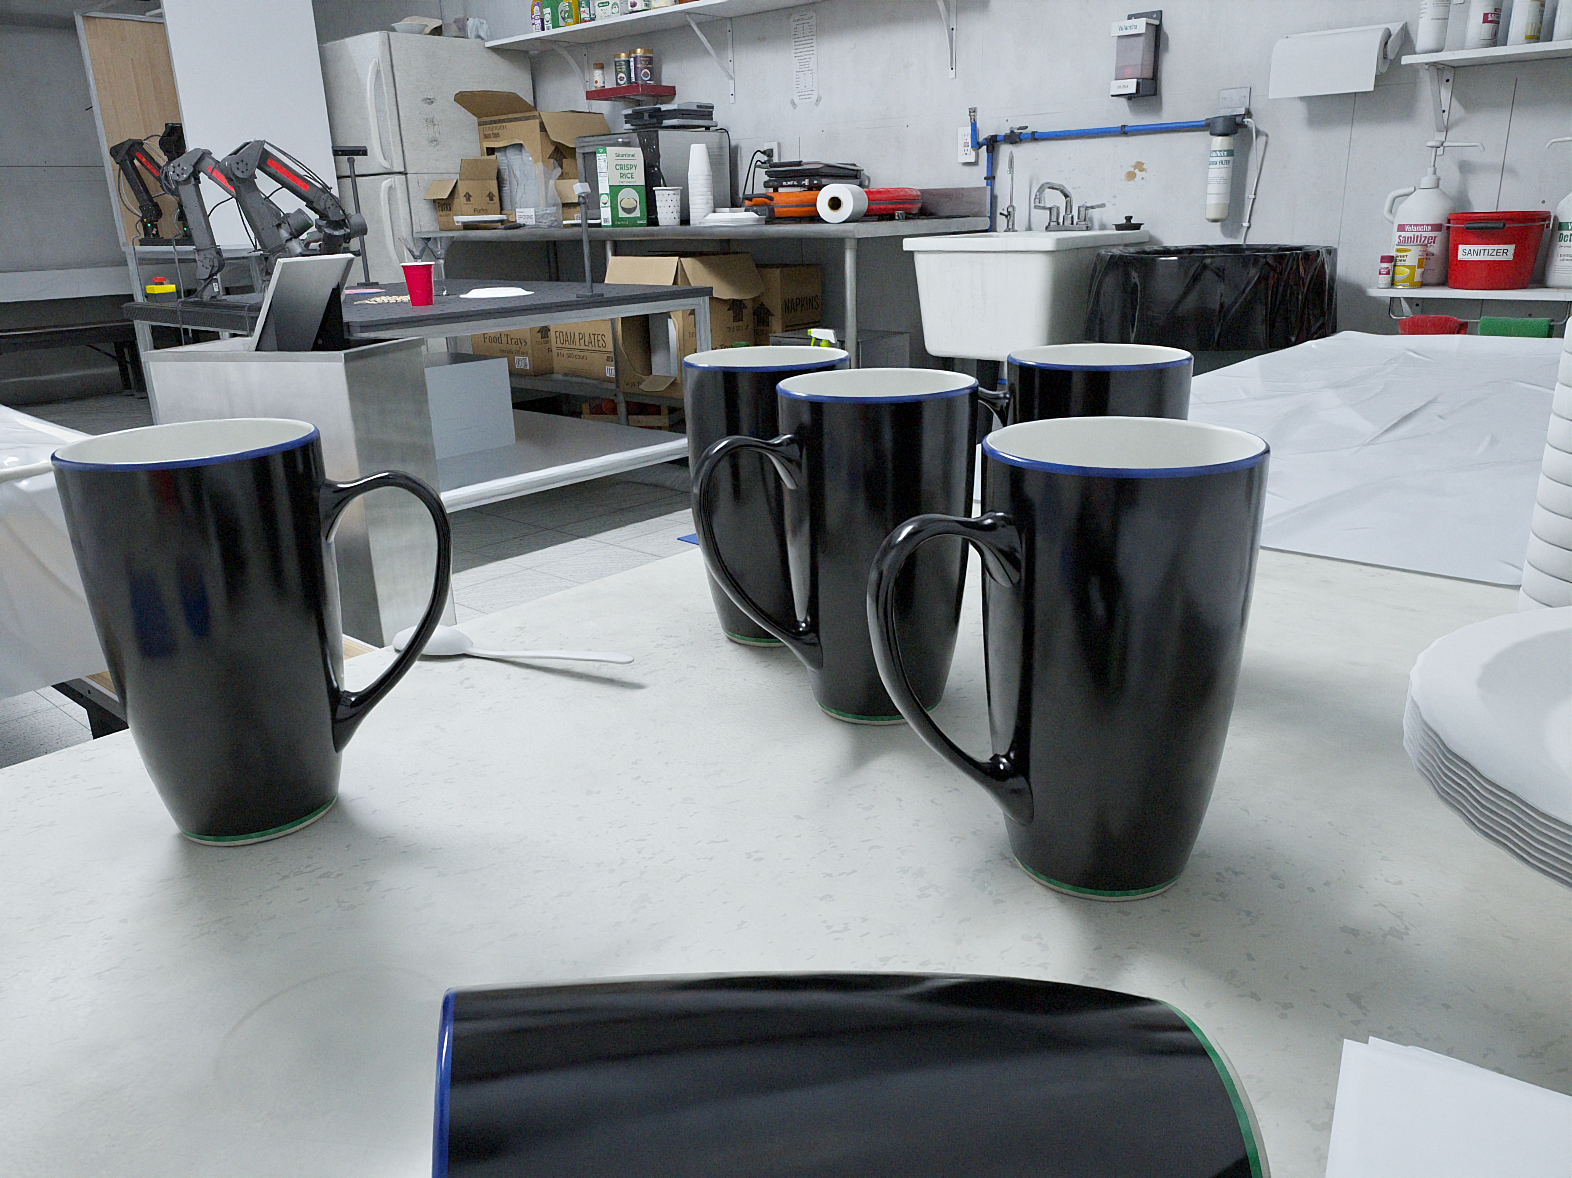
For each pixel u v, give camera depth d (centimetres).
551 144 497.8
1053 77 382.8
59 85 665.5
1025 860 39.2
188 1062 32.1
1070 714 35.2
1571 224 288.0
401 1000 34.3
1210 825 42.4
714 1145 18.3
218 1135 29.5
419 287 332.8
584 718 53.1
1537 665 38.5
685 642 62.0
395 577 198.5
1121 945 35.8
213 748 40.8
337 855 42.3
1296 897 37.9
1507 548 72.5
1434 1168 20.3
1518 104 302.1
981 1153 19.3
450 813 45.0
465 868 41.2
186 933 37.9
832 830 42.9
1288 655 57.6
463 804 45.7
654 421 474.3
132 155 507.8
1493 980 33.7
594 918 38.0
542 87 548.5
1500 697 35.9
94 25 510.5
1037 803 37.3
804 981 21.9
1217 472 32.3
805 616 50.7
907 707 35.5
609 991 20.9
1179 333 302.8
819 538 48.3
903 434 45.9
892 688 35.4
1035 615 34.9
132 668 39.8
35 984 35.6
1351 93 326.8
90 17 508.8
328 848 42.8
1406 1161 20.5
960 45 401.8
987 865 40.3
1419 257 304.7
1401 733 49.0
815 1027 20.4
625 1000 20.6
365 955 36.5
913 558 47.8
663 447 377.6
